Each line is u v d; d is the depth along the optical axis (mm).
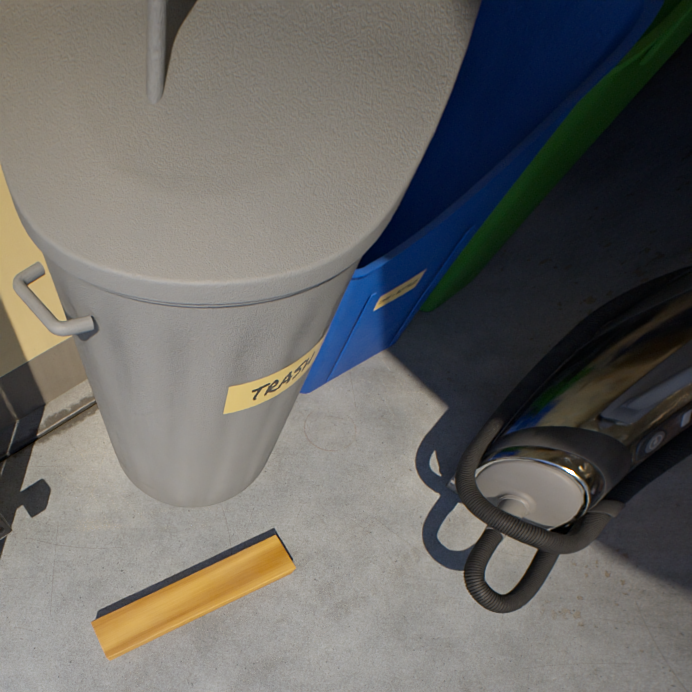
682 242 1133
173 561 971
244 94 450
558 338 1101
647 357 771
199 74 454
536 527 731
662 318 806
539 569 785
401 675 892
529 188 939
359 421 1053
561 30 809
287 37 457
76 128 458
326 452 1033
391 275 795
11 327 861
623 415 738
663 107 1214
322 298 509
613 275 1131
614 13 784
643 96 1226
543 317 1119
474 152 871
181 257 429
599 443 726
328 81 450
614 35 784
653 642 896
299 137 442
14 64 487
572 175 1206
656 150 1193
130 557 976
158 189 436
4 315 830
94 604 949
